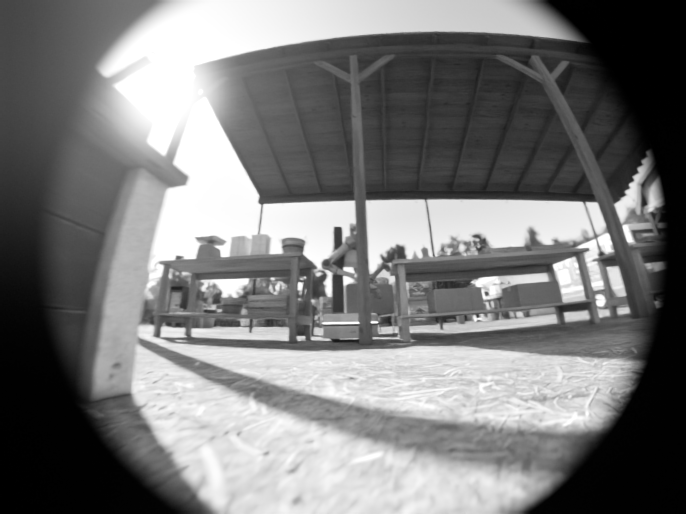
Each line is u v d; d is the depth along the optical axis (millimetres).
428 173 4716
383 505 162
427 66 3095
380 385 571
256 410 392
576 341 942
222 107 3761
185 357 968
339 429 321
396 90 3433
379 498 171
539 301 1967
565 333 1338
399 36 2808
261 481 192
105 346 368
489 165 4399
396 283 2480
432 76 3110
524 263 2239
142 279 468
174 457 214
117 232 423
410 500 165
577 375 449
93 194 399
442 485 181
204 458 222
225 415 357
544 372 526
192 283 2762
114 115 358
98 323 366
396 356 1080
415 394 478
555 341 1049
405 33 2792
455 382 547
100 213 415
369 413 383
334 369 806
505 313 8801
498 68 2973
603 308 5998
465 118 3686
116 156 429
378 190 5208
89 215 391
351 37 2895
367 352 1285
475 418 324
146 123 437
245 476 198
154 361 800
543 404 332
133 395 397
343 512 155
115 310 398
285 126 4058
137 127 416
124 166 463
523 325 2972
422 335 2651
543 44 2595
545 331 1674
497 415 322
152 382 506
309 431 314
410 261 2040
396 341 1981
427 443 265
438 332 3106
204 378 590
